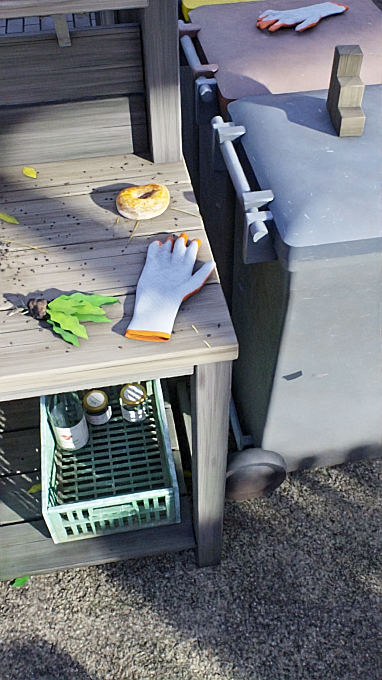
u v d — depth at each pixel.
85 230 1.125
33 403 1.761
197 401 1.051
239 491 1.665
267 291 1.289
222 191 1.630
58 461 1.622
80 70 1.138
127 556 1.472
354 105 1.182
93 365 0.922
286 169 1.135
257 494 1.701
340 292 1.170
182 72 2.038
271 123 1.235
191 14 1.632
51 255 1.082
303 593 1.547
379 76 1.382
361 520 1.671
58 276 1.046
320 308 1.196
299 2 1.617
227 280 1.816
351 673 1.429
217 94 1.410
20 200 1.189
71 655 1.460
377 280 1.155
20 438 1.686
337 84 1.173
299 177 1.113
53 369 0.916
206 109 1.443
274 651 1.461
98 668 1.441
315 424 1.537
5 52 1.093
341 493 1.723
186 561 1.604
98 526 1.504
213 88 1.408
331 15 1.555
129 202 1.123
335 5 1.566
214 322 0.974
